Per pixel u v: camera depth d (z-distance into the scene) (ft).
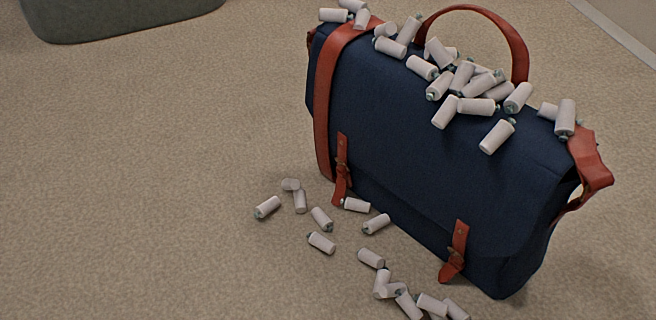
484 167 2.524
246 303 2.983
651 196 3.371
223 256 3.171
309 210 3.360
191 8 4.555
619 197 3.371
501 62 4.180
